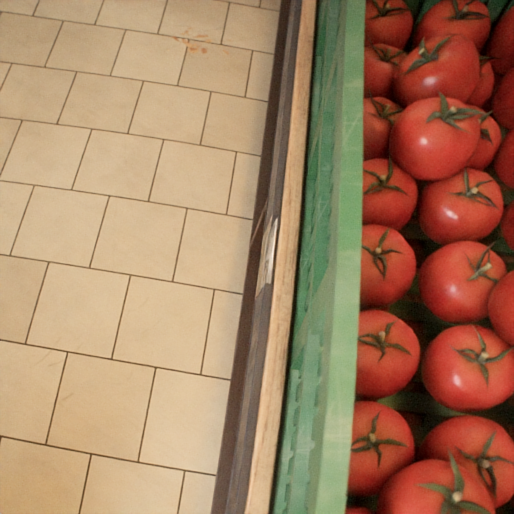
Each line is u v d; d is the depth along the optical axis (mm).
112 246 1101
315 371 281
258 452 343
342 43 273
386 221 336
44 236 1098
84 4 1342
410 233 429
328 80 334
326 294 241
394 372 290
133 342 1037
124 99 1236
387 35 391
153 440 979
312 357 283
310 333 286
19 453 952
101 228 1113
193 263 1101
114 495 942
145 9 1351
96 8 1340
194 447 980
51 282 1065
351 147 237
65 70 1257
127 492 945
